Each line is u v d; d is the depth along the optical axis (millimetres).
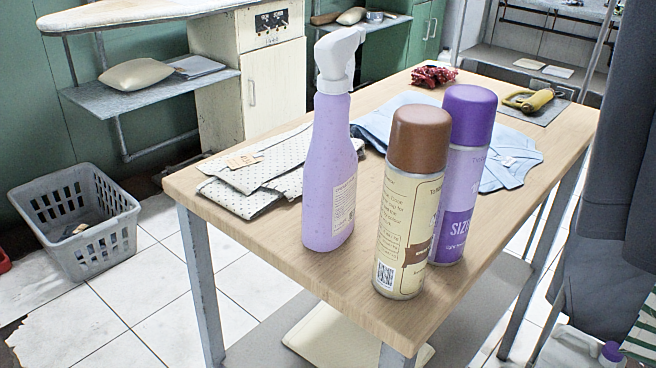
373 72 3318
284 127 963
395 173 493
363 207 741
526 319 1715
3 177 1932
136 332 1610
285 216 715
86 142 2161
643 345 535
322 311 1158
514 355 1579
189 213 809
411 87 1169
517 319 1449
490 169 827
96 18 1569
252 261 1930
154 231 2067
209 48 2121
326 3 3046
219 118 2294
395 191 502
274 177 772
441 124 460
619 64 469
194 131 2550
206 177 798
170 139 2458
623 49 461
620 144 514
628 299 1206
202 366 1509
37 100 1922
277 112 2320
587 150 1109
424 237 531
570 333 1174
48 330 1599
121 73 1776
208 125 2387
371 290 593
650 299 491
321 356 1051
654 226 507
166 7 1708
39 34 1831
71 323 1629
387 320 553
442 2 3150
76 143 2125
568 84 2722
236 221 701
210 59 2149
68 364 1491
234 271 1878
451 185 564
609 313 1256
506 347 1524
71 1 1875
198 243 854
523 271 1328
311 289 619
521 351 1593
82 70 2020
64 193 2043
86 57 2011
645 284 1158
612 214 549
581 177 2562
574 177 1155
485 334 1139
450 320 1173
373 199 760
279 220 706
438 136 461
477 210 743
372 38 3207
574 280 1276
